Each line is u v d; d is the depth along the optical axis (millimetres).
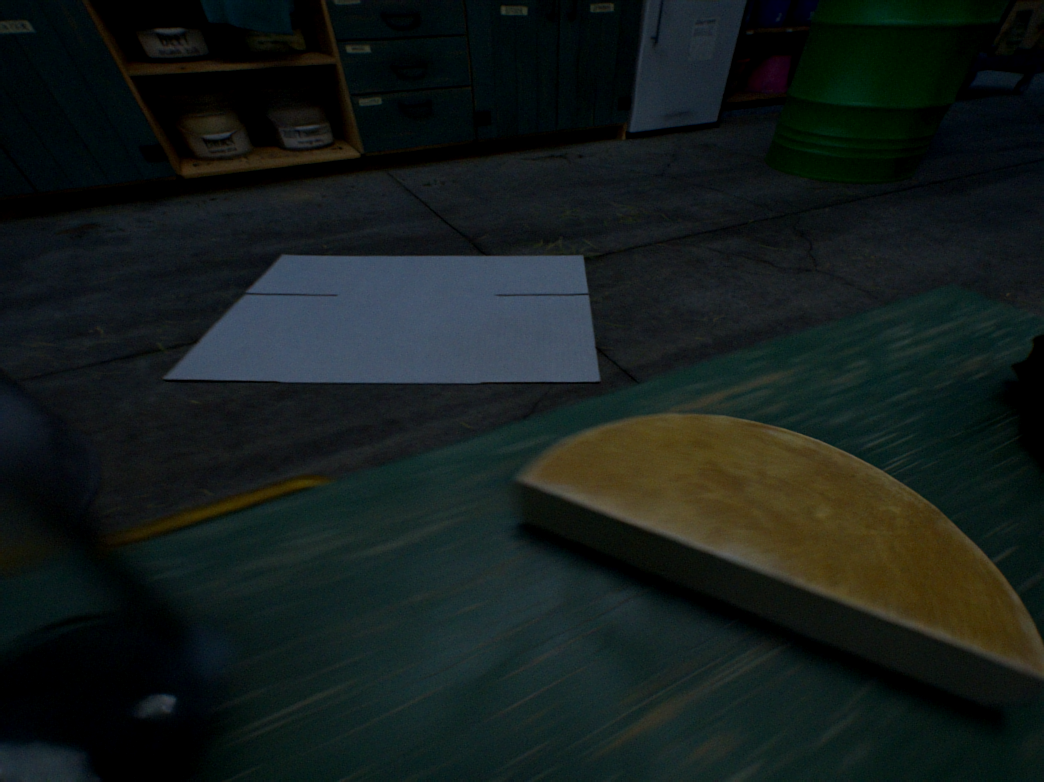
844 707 134
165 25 1734
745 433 179
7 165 1686
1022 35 3343
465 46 2018
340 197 1966
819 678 140
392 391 1033
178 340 1190
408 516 184
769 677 140
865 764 124
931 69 1745
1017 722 131
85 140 1726
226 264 1512
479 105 2194
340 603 158
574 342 1153
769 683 139
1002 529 177
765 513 151
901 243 1581
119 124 1735
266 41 1954
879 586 133
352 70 1913
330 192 2026
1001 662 119
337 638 150
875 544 143
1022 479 194
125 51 1866
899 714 133
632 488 158
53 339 1199
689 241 1610
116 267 1503
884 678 140
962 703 135
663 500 154
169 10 1715
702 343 1157
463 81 2102
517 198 1947
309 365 1096
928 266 1453
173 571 167
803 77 1973
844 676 140
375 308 1286
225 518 184
